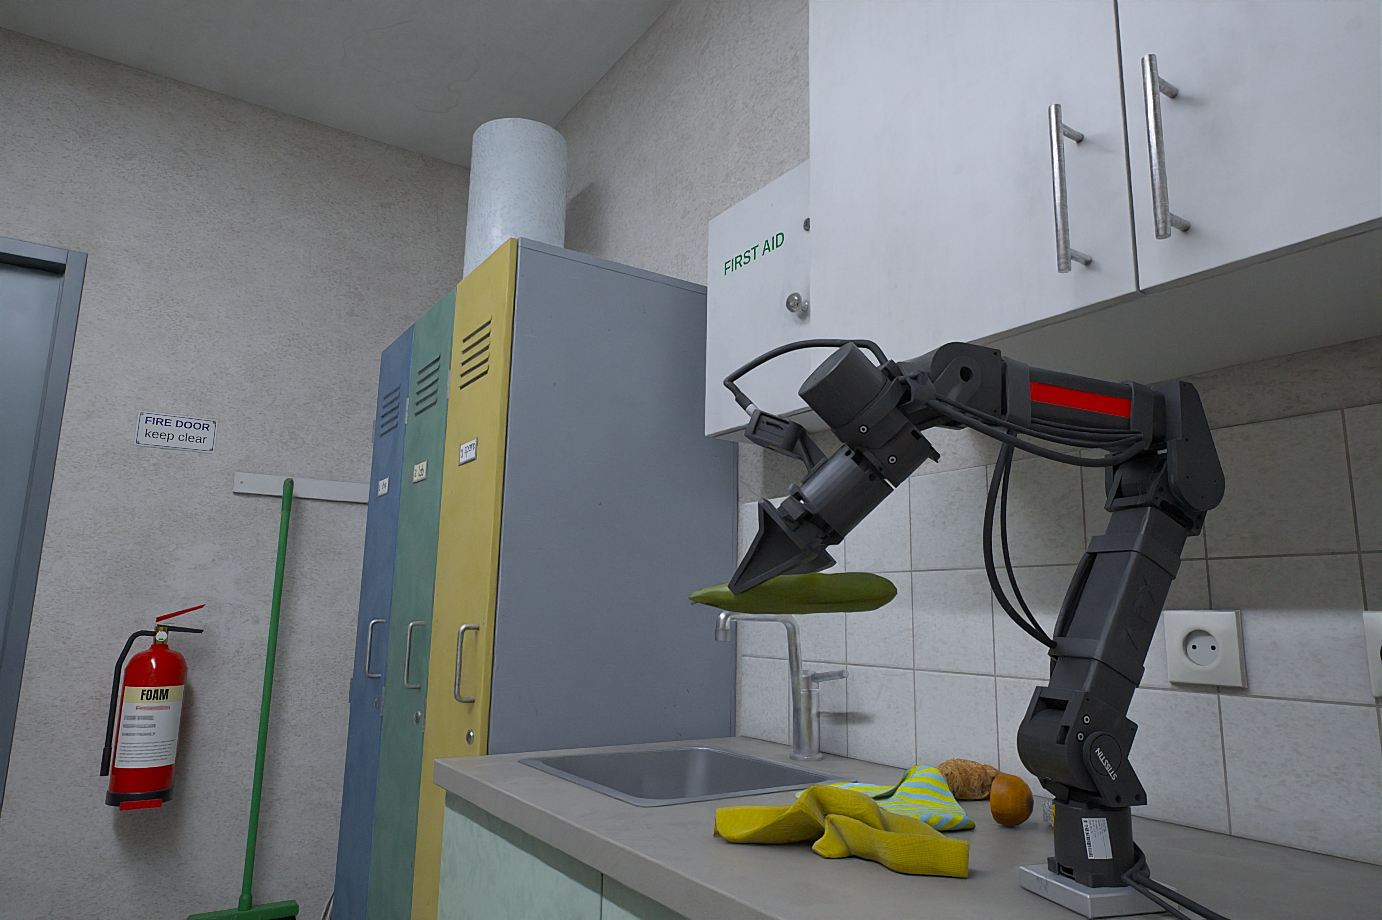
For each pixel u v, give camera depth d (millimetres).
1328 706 895
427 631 1723
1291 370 968
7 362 2407
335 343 2828
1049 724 737
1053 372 775
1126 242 810
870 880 769
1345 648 889
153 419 2512
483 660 1460
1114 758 709
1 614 2323
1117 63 840
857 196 1129
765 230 1584
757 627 1683
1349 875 812
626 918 886
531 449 1556
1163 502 793
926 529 1363
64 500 2373
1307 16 703
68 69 2521
